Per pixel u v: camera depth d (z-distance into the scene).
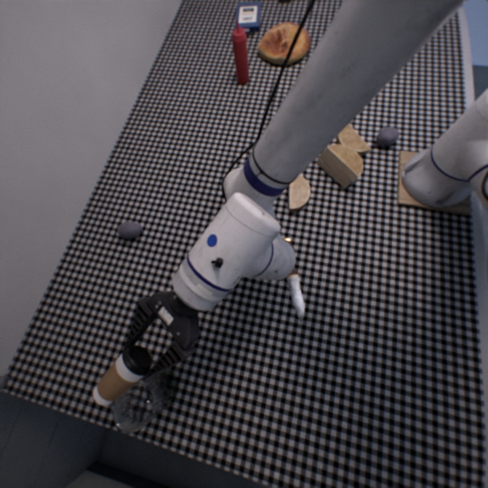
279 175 0.398
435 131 0.805
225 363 0.645
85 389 0.660
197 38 1.081
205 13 1.132
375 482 0.538
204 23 1.109
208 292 0.367
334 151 0.717
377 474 0.542
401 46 0.228
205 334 0.673
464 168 0.564
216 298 0.383
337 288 0.677
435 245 0.687
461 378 0.582
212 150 0.873
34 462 0.963
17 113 0.598
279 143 0.354
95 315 0.722
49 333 0.719
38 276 0.732
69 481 1.187
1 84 0.556
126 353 0.443
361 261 0.693
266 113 0.384
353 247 0.709
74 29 0.696
